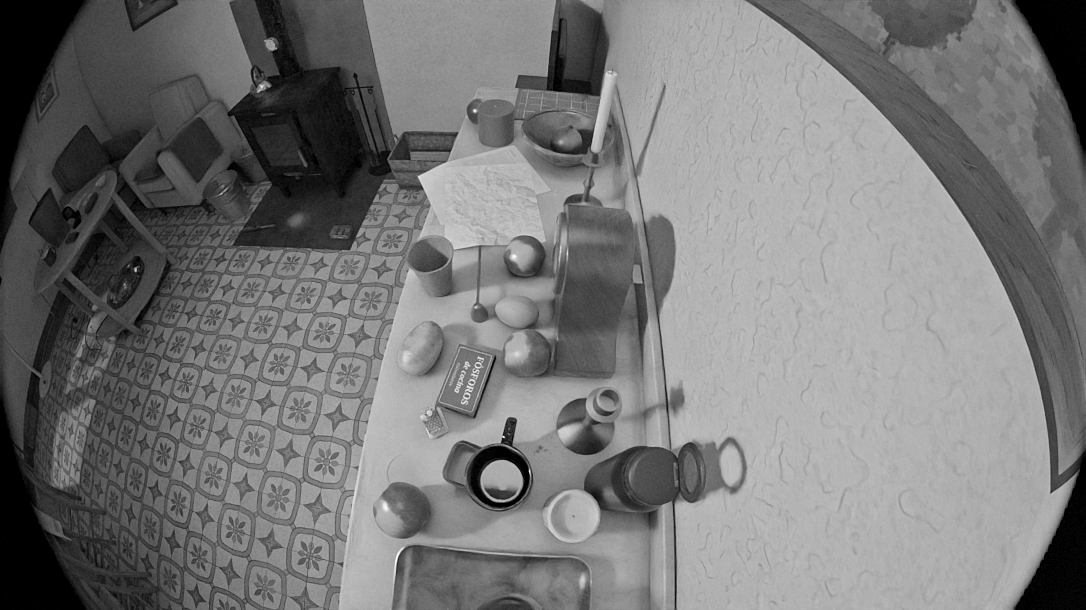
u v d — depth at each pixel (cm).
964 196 10.2
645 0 73.2
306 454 125.7
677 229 54.7
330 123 169.5
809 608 17.4
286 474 119.9
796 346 25.9
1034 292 6.5
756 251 32.8
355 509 45.1
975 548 7.3
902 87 13.4
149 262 151.3
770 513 25.4
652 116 69.3
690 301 48.3
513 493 48.7
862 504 16.3
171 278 161.1
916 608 9.2
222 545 97.9
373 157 208.6
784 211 28.3
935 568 9.4
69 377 110.4
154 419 117.7
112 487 91.5
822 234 23.4
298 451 125.8
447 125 211.8
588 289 52.0
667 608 36.8
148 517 92.2
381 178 214.1
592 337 57.3
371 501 46.1
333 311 162.0
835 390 21.0
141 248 156.2
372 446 50.5
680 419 47.5
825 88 21.6
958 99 10.0
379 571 40.9
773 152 29.6
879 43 14.7
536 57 172.6
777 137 28.8
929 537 10.7
